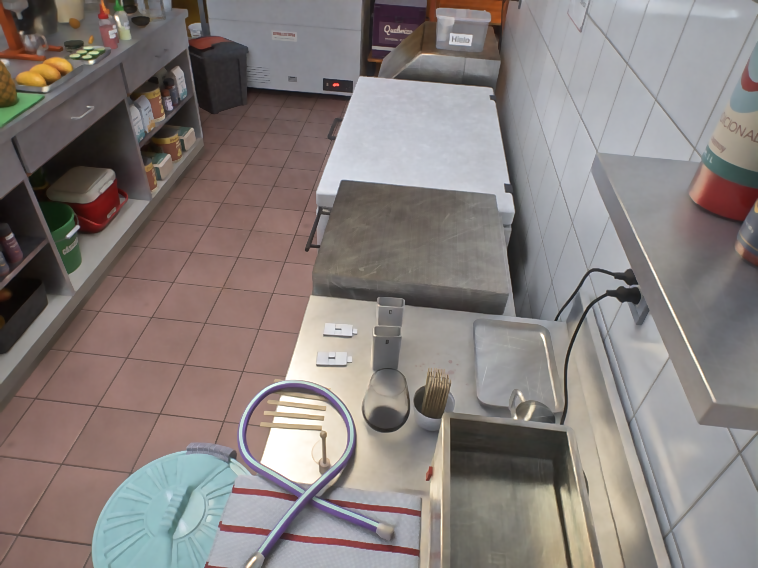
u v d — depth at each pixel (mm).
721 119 485
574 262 1321
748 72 450
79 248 2521
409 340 1162
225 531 823
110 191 2750
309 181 3444
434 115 2232
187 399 2099
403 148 1983
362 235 1375
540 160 1787
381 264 1286
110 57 2433
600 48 1294
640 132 1012
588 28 1408
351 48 4156
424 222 1435
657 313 420
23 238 2153
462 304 1264
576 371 1117
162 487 1321
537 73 1977
